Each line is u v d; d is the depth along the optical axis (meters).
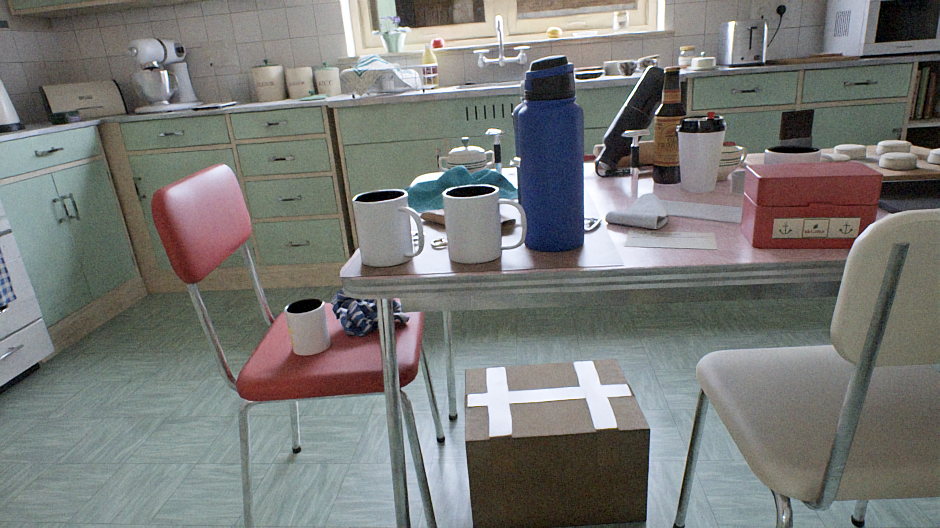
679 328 2.159
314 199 2.727
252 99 3.085
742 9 2.727
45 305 2.332
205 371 2.136
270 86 2.899
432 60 2.819
